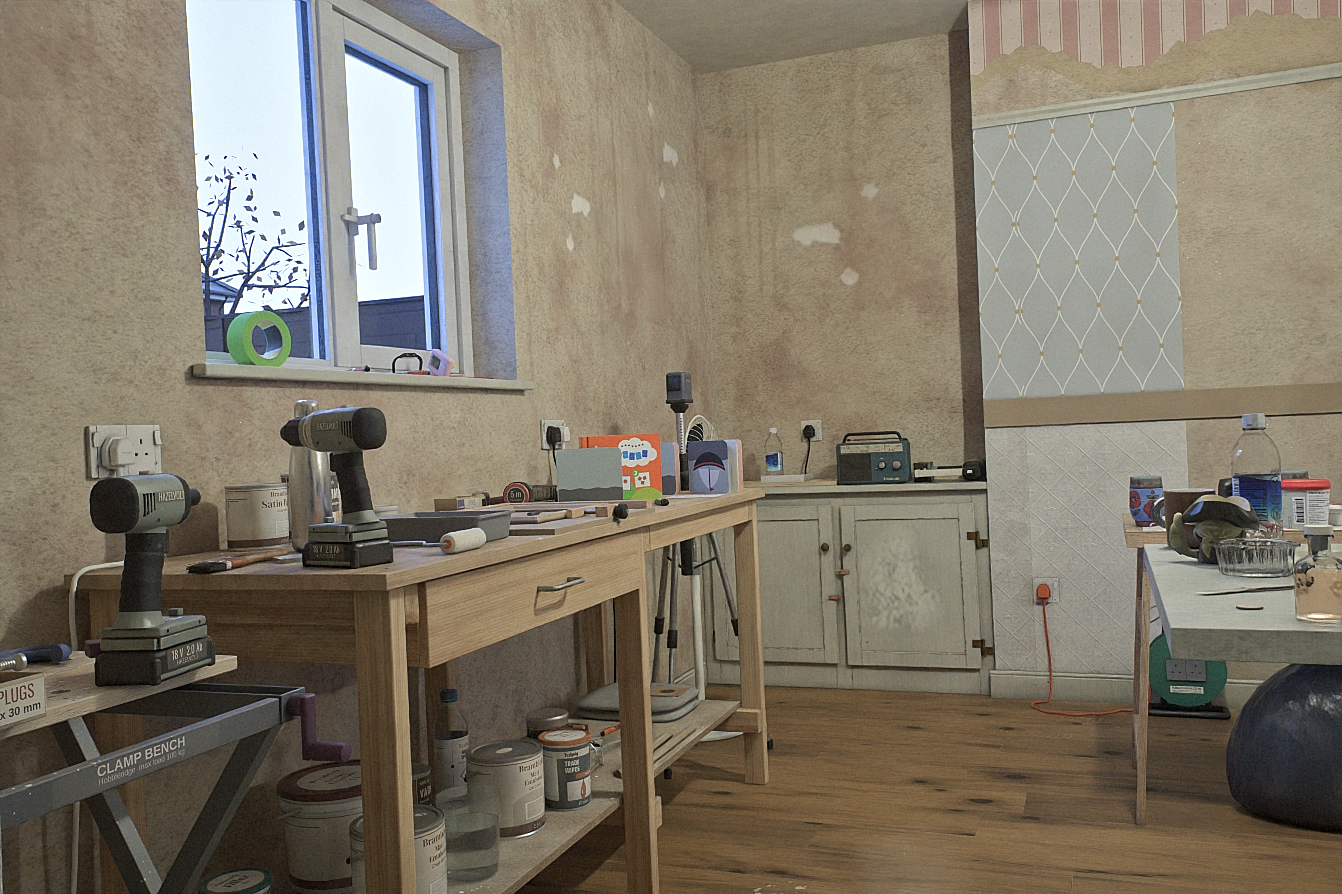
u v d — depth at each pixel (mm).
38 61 1819
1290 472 2880
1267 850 2680
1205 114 3940
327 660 1754
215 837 1360
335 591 1691
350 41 2837
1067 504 4125
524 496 2790
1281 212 3865
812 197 4739
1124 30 4024
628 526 2382
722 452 3164
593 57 3839
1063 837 2803
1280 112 3860
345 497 1691
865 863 2687
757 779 3308
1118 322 4051
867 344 4671
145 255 1999
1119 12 4029
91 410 1880
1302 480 2775
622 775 2498
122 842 1435
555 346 3480
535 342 3357
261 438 2250
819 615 4470
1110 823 2887
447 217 3220
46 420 1801
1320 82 3817
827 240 4720
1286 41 3850
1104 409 4063
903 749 3601
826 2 4148
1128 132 4026
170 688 1350
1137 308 4028
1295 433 3864
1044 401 4134
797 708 4179
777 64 4780
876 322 4656
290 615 1721
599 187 3841
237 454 2187
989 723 3865
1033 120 4131
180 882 1371
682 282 4576
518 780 2269
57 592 1808
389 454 2649
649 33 4341
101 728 1808
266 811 2226
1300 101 3839
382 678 1619
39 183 1809
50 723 1199
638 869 2489
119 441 1884
